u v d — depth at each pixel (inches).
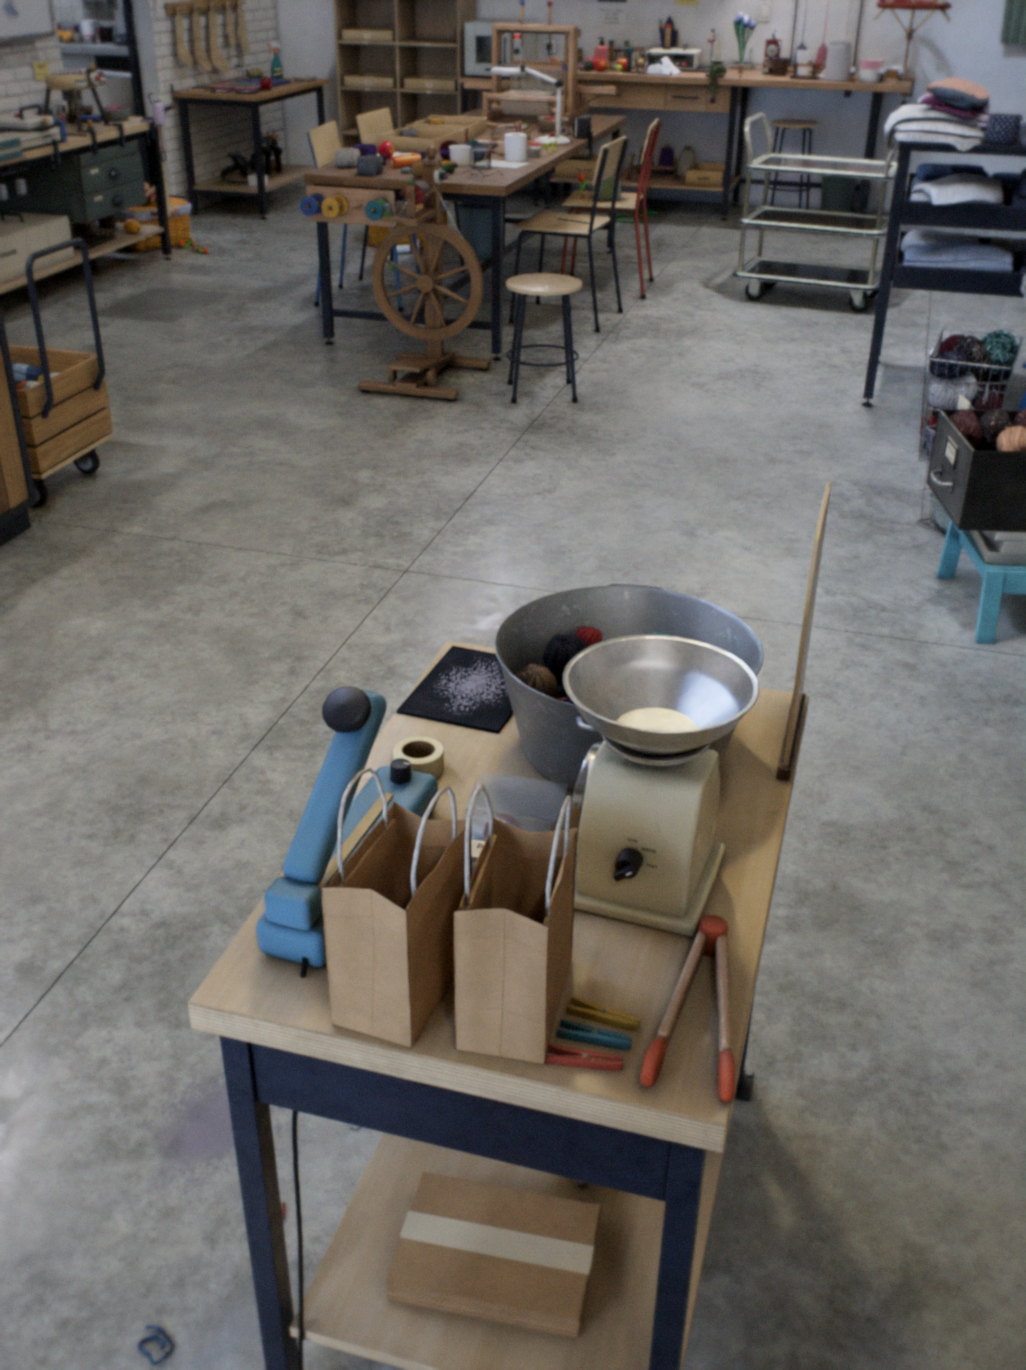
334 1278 64.17
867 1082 86.65
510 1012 48.46
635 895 55.52
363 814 59.28
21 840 108.51
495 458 187.00
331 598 147.83
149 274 281.87
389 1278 62.80
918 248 204.30
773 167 251.96
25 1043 88.94
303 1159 80.83
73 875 104.60
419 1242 64.53
